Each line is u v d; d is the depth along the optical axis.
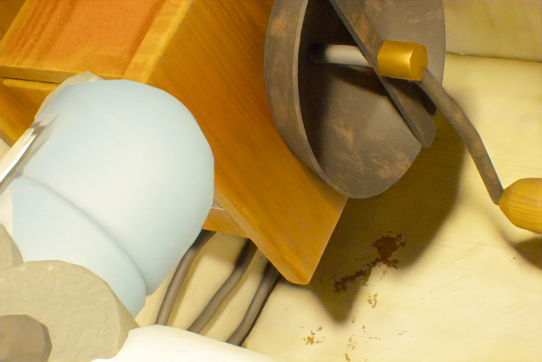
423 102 0.564
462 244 0.702
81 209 0.108
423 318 0.681
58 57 0.513
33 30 0.530
